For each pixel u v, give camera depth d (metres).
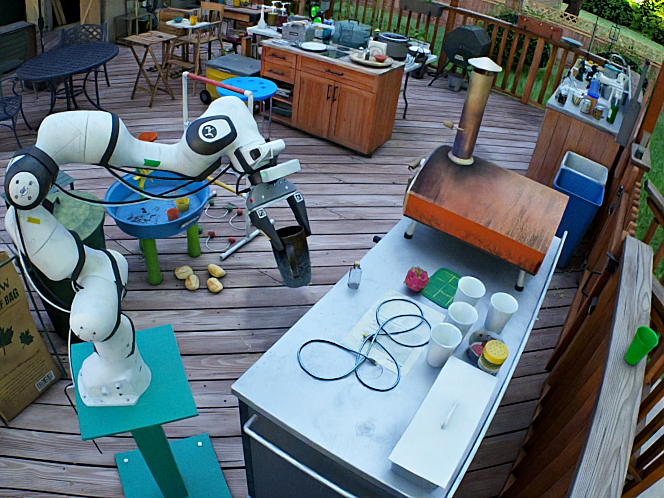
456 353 1.386
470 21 11.501
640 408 2.085
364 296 1.532
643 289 1.519
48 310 2.096
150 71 5.418
